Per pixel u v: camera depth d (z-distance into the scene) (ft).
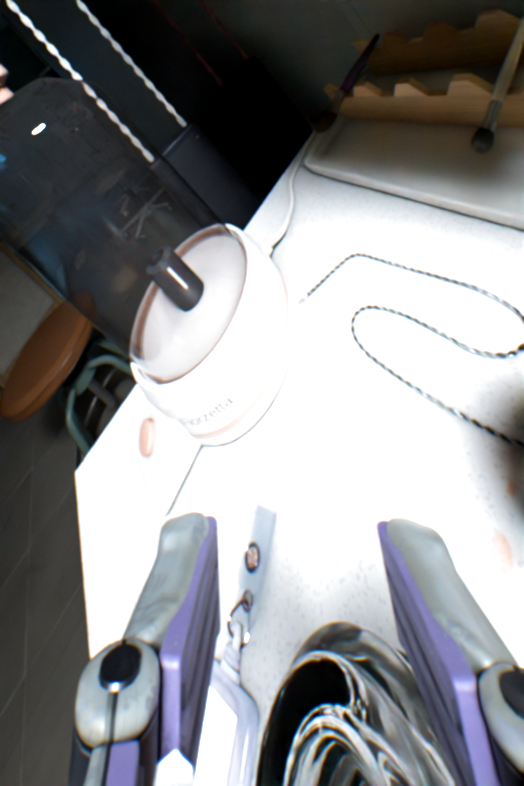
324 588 0.526
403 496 0.548
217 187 2.116
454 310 0.700
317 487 0.620
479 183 0.863
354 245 0.967
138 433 0.850
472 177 0.887
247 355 0.755
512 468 0.504
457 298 0.713
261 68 2.433
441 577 0.200
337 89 1.403
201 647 0.192
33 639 3.115
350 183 1.166
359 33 1.835
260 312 0.805
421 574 0.202
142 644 0.171
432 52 1.290
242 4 2.423
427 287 0.765
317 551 0.560
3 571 3.787
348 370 0.735
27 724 2.698
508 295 0.664
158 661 0.165
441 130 1.077
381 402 0.658
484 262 0.734
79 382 3.551
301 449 0.678
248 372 0.749
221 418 0.736
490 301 0.675
